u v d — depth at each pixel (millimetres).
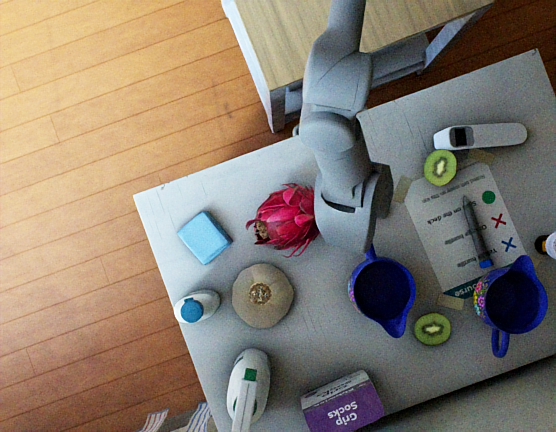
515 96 1472
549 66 2254
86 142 2256
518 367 1549
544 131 1471
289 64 1549
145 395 2244
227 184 1472
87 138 2256
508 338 1367
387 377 1465
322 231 1216
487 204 1469
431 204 1469
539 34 2256
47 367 2247
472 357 1465
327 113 1024
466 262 1468
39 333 2248
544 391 1349
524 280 1432
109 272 2250
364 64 971
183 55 2259
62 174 2255
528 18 2257
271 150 1473
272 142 2254
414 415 1483
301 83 2047
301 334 1467
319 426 1315
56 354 2247
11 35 2262
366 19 1549
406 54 2107
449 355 1465
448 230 1469
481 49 2256
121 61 2259
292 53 1549
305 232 1393
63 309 2249
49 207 2254
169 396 2244
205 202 1472
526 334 1465
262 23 1550
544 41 2255
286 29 1550
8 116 2258
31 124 2258
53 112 2258
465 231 1468
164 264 1470
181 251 1470
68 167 2255
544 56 2255
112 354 2246
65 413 2244
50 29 2262
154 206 1472
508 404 1350
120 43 2260
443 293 1467
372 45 1549
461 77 1473
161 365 2245
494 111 1472
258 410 1326
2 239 2253
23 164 2256
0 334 2249
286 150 1472
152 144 2255
